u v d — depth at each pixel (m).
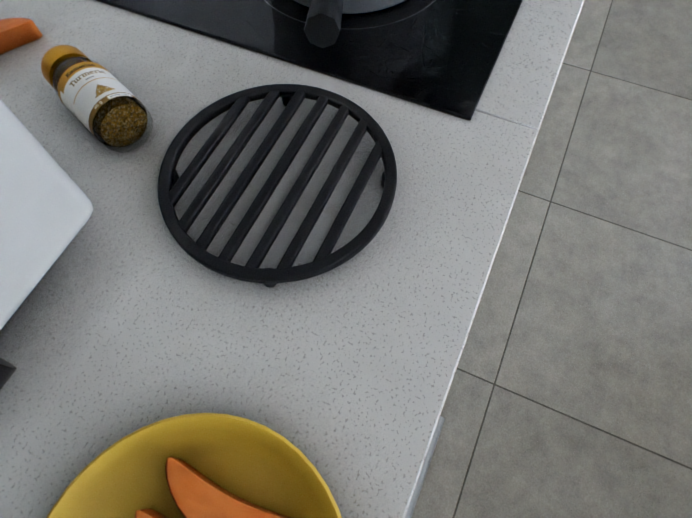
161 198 0.345
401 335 0.316
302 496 0.267
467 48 0.430
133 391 0.302
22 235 0.274
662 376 1.199
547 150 1.519
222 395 0.300
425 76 0.415
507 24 0.444
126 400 0.299
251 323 0.321
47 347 0.315
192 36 0.446
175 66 0.429
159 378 0.305
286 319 0.322
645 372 1.204
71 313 0.325
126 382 0.304
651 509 1.069
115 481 0.270
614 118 1.574
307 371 0.306
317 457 0.283
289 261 0.322
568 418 1.157
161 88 0.417
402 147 0.386
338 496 0.274
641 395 1.179
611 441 1.133
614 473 1.102
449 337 0.315
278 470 0.274
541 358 1.223
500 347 1.236
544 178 1.471
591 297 1.295
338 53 0.429
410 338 0.315
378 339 0.315
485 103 0.406
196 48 0.439
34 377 0.306
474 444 1.133
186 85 0.419
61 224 0.298
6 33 0.428
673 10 1.807
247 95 0.389
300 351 0.312
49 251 0.297
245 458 0.279
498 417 1.160
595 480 1.096
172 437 0.277
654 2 1.828
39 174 0.269
